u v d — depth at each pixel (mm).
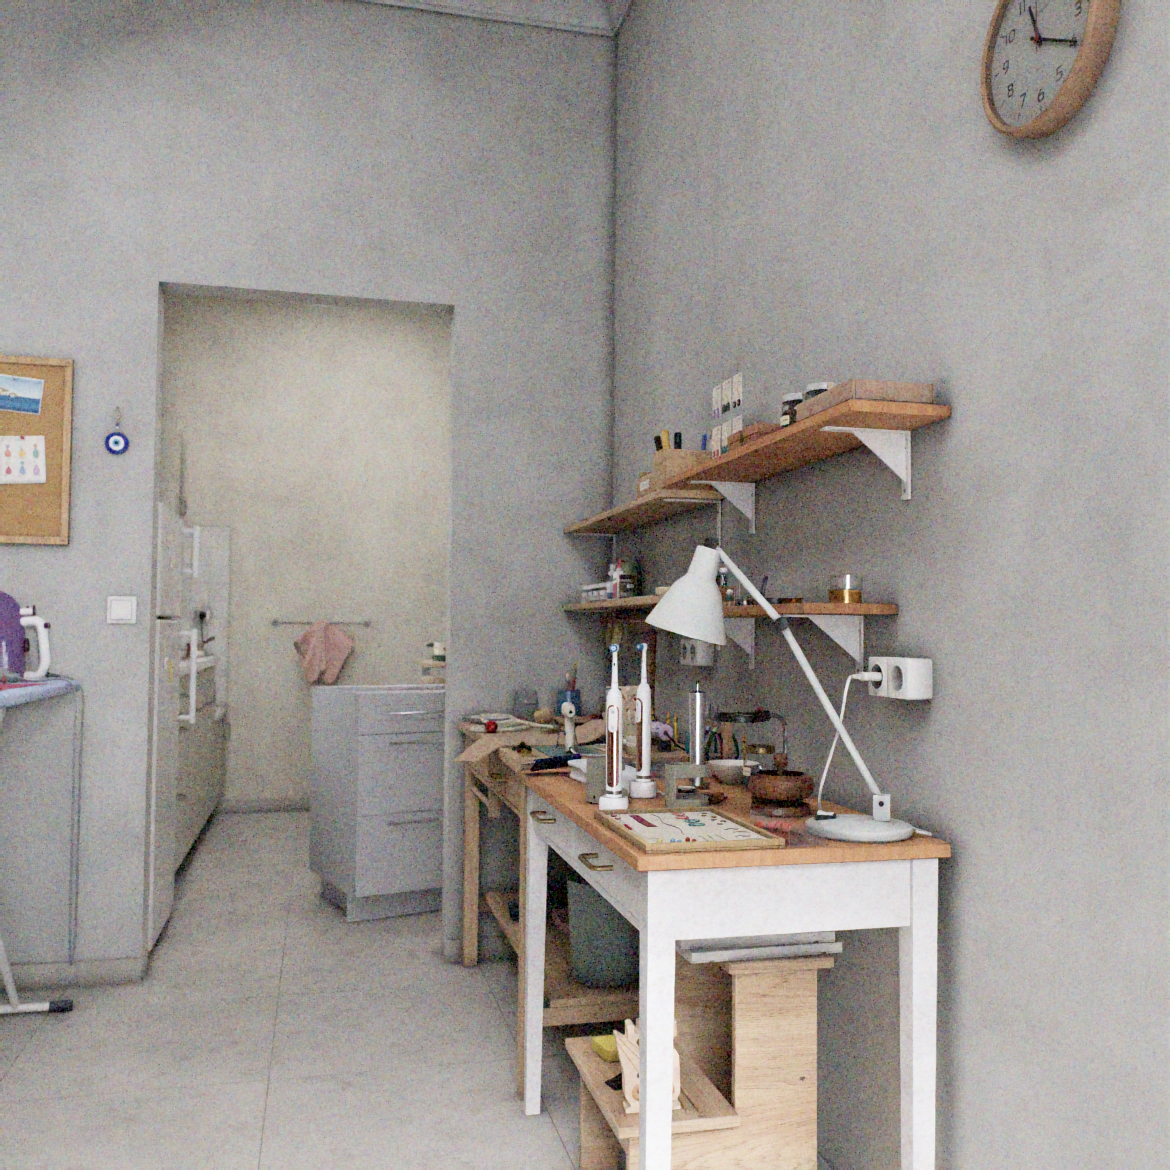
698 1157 1818
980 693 1584
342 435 6403
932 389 1681
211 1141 2232
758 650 2391
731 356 2583
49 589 3214
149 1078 2541
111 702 3243
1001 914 1526
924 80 1765
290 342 6351
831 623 1923
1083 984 1361
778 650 2286
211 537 6199
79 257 3266
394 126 3505
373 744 3901
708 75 2777
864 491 1935
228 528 6223
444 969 3376
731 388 2579
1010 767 1512
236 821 5919
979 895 1577
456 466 3514
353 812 3885
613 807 1825
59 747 3205
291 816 6092
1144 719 1268
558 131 3635
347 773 3950
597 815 1791
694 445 2830
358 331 6447
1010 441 1526
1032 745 1466
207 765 5349
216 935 3725
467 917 3414
